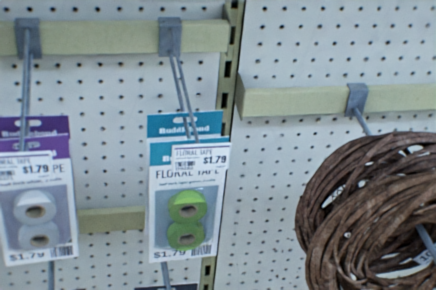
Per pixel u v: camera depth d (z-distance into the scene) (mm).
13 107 884
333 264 756
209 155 636
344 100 934
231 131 1051
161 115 718
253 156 1027
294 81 949
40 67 854
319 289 799
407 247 889
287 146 1028
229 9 858
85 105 905
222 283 1215
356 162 776
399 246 946
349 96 927
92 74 876
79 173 980
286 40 901
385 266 907
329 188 790
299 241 856
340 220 751
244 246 1161
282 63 925
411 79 990
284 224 1144
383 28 920
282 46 906
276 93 902
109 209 992
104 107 913
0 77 852
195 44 827
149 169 770
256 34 886
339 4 881
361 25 910
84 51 803
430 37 946
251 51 902
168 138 744
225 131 989
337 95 926
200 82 918
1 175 602
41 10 804
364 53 942
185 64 894
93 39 795
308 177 1081
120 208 995
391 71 973
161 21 802
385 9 901
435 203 782
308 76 953
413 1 901
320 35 907
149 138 737
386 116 1028
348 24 905
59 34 782
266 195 1089
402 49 950
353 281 785
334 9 885
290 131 1009
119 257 1115
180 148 623
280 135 1015
